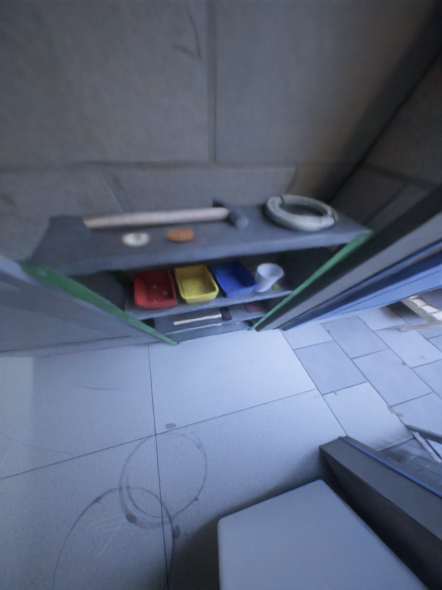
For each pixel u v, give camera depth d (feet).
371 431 2.853
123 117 0.679
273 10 0.533
